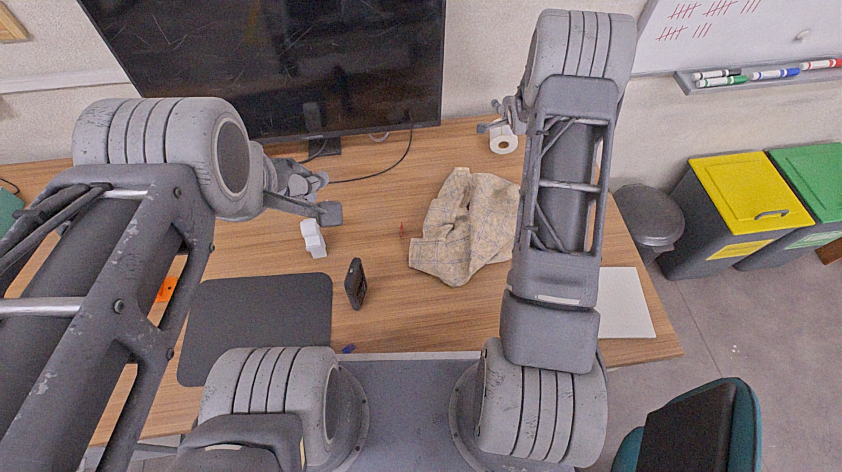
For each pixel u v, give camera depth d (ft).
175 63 2.236
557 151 1.360
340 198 3.142
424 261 2.764
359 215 3.066
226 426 1.101
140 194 0.647
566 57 1.323
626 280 2.779
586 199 1.361
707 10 3.057
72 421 0.487
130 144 0.711
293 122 2.665
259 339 2.585
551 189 1.354
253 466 0.963
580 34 1.306
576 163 1.342
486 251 2.771
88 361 0.476
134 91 3.020
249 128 2.654
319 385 1.282
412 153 3.370
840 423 4.592
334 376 1.433
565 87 1.331
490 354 1.355
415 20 2.231
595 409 1.243
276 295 2.733
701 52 3.391
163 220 0.623
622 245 2.945
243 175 0.855
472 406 1.615
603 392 1.266
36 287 0.541
